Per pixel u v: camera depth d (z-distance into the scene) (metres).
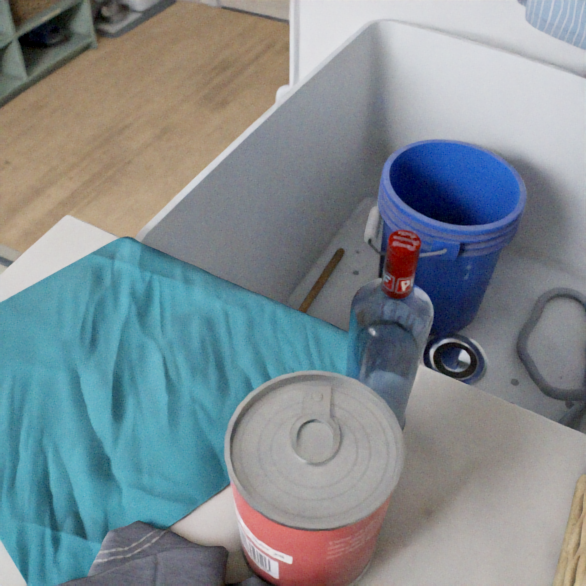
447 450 0.384
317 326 0.443
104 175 2.001
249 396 0.284
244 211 0.730
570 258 0.973
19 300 0.456
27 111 2.258
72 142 2.122
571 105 0.821
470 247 0.748
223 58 2.500
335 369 0.421
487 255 0.783
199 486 0.365
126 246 0.492
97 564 0.324
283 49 2.554
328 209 0.960
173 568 0.315
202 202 0.645
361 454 0.270
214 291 0.461
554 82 0.813
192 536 0.347
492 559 0.339
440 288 0.818
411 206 0.910
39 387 0.407
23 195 1.938
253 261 0.794
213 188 0.654
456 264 0.781
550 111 0.842
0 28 2.155
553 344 0.891
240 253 0.756
